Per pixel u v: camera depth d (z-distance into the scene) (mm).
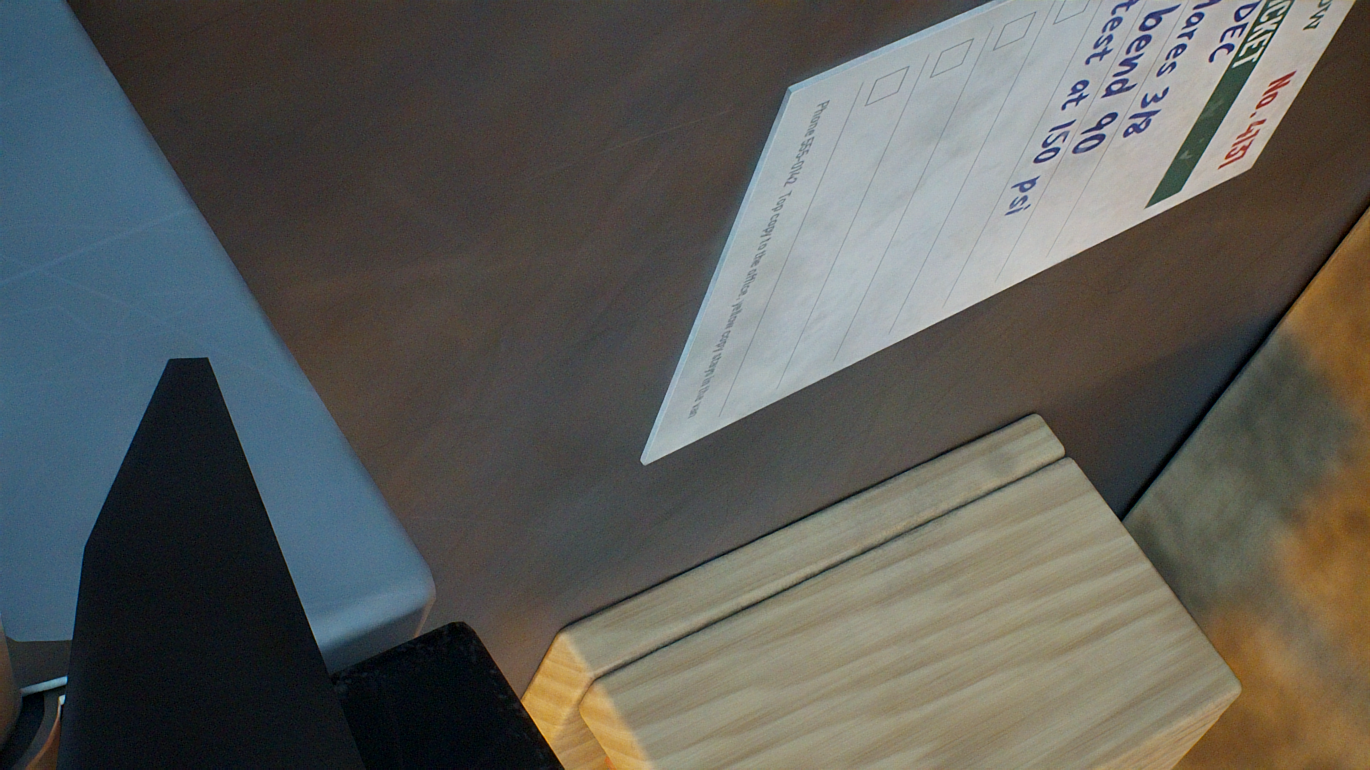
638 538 527
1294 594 685
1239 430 683
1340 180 608
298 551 176
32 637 167
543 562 507
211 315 185
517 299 412
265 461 179
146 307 183
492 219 386
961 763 551
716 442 510
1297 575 682
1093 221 529
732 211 431
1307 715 694
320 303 376
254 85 323
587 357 444
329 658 176
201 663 84
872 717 551
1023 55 445
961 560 580
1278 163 573
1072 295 562
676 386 472
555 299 419
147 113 315
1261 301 649
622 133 388
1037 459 602
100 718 81
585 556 518
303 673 83
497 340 419
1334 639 679
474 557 485
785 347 488
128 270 184
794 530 571
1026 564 585
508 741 173
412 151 358
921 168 458
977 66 438
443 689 174
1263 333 673
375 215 366
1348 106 570
